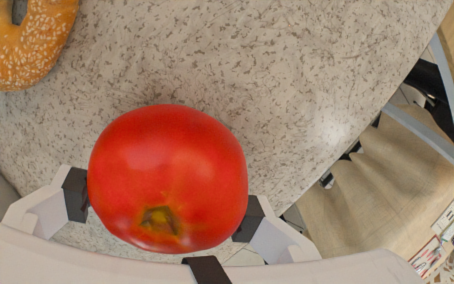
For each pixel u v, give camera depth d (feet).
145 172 0.223
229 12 0.316
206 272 0.183
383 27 0.337
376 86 0.390
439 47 0.704
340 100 0.396
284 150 0.431
